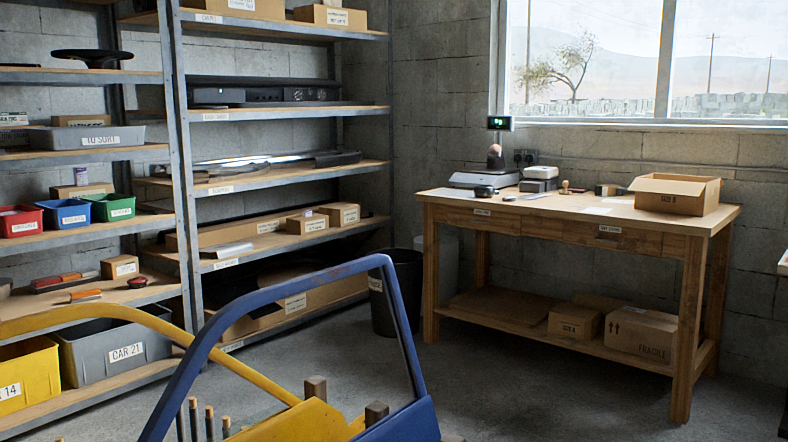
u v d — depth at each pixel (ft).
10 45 9.038
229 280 11.524
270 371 10.150
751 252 9.385
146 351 9.527
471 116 12.350
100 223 8.639
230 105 10.437
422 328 11.983
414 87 13.194
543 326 10.146
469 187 11.006
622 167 10.487
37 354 8.252
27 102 9.311
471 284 13.045
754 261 9.378
